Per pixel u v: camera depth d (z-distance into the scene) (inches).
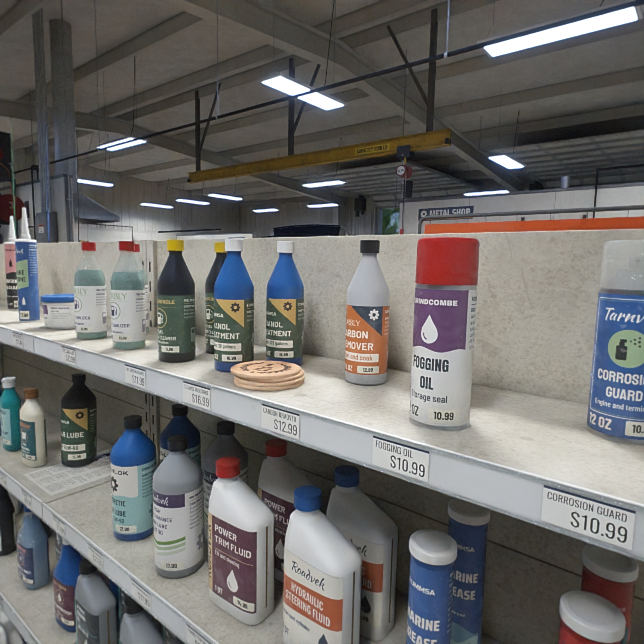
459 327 19.04
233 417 24.36
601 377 19.08
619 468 16.20
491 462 16.08
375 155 267.98
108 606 41.69
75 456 49.22
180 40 271.85
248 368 26.63
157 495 32.10
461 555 24.11
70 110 240.19
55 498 43.04
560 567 25.48
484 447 17.82
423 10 244.66
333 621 24.12
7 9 234.21
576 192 228.28
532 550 26.22
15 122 445.83
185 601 30.40
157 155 553.45
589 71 291.06
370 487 32.83
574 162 416.07
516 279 25.63
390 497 31.85
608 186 219.58
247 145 498.68
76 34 257.96
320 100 219.71
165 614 30.12
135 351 34.90
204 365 30.73
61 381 63.61
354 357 26.49
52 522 40.71
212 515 29.49
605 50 265.15
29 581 52.35
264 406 22.76
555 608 25.69
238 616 28.77
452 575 21.04
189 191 757.32
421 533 22.14
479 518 23.67
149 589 31.21
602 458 17.02
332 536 25.33
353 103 364.53
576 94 322.12
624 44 258.03
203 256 42.43
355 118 395.12
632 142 346.63
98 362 33.16
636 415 18.33
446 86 323.60
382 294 26.05
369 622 27.42
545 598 25.98
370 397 24.17
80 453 49.39
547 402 23.96
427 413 19.67
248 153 501.71
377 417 21.04
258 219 812.55
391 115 386.95
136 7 230.45
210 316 34.10
